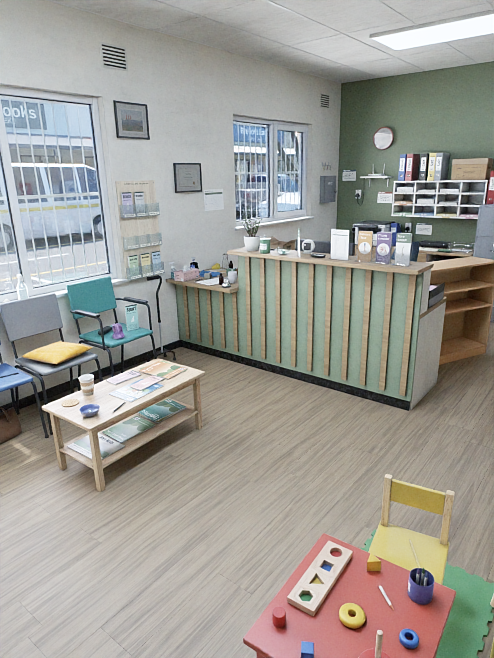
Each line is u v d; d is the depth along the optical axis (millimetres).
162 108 4223
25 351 3623
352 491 2636
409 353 3378
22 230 3504
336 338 3727
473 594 1968
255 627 1360
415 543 1894
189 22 3832
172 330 4815
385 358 3492
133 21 3777
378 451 3009
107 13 3582
